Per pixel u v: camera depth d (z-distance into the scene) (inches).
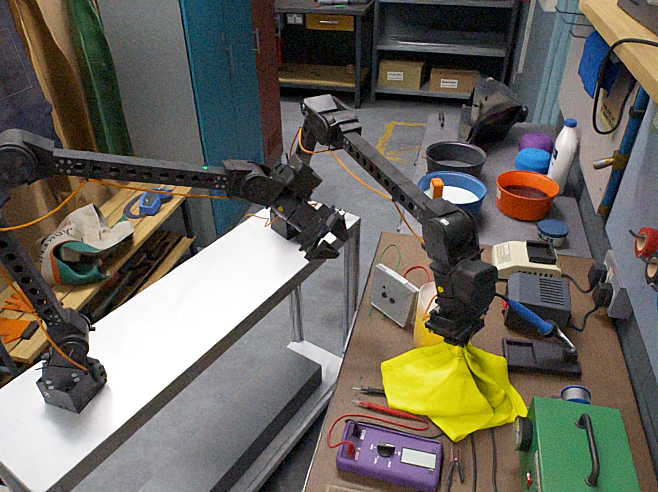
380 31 192.80
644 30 29.97
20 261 34.00
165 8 87.22
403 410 38.04
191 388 84.31
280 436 70.15
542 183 64.19
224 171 36.90
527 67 135.69
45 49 76.36
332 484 33.70
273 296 53.26
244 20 110.61
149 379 43.81
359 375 41.29
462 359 37.93
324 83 187.18
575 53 73.41
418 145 162.31
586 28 68.48
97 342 47.41
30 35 74.85
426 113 185.13
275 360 76.28
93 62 87.82
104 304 101.49
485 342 44.12
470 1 165.95
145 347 46.88
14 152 29.37
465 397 36.99
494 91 76.60
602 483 28.36
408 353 42.64
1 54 64.49
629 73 39.92
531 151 71.77
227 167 36.57
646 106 46.84
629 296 41.45
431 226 33.63
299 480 71.00
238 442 64.96
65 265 75.41
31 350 67.50
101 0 89.15
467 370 37.50
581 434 30.99
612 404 38.61
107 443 39.31
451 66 191.64
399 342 44.23
